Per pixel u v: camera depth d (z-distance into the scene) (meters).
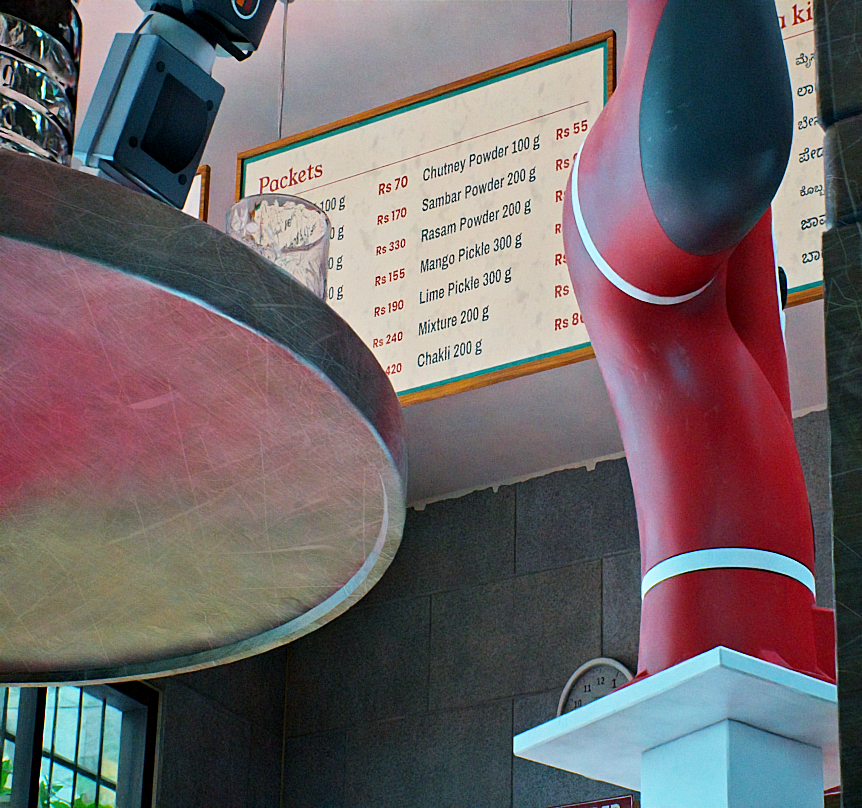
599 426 6.877
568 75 4.608
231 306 1.314
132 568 1.642
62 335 1.347
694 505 1.757
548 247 4.504
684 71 1.663
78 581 1.665
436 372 4.551
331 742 7.247
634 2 1.711
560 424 6.871
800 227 4.226
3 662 1.814
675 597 1.739
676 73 1.666
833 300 0.977
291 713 7.359
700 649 1.710
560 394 6.705
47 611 1.717
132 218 1.281
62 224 1.256
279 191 4.911
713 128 1.654
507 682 6.983
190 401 1.416
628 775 1.810
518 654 6.993
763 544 1.740
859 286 0.972
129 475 1.508
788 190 4.264
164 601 1.696
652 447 1.803
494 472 7.168
